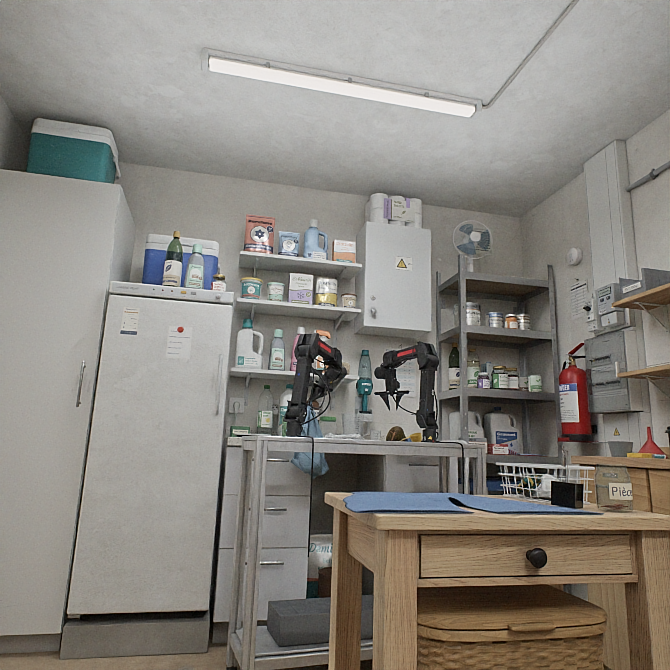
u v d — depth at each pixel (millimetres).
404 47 2158
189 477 2293
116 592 2143
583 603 1072
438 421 3207
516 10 1959
